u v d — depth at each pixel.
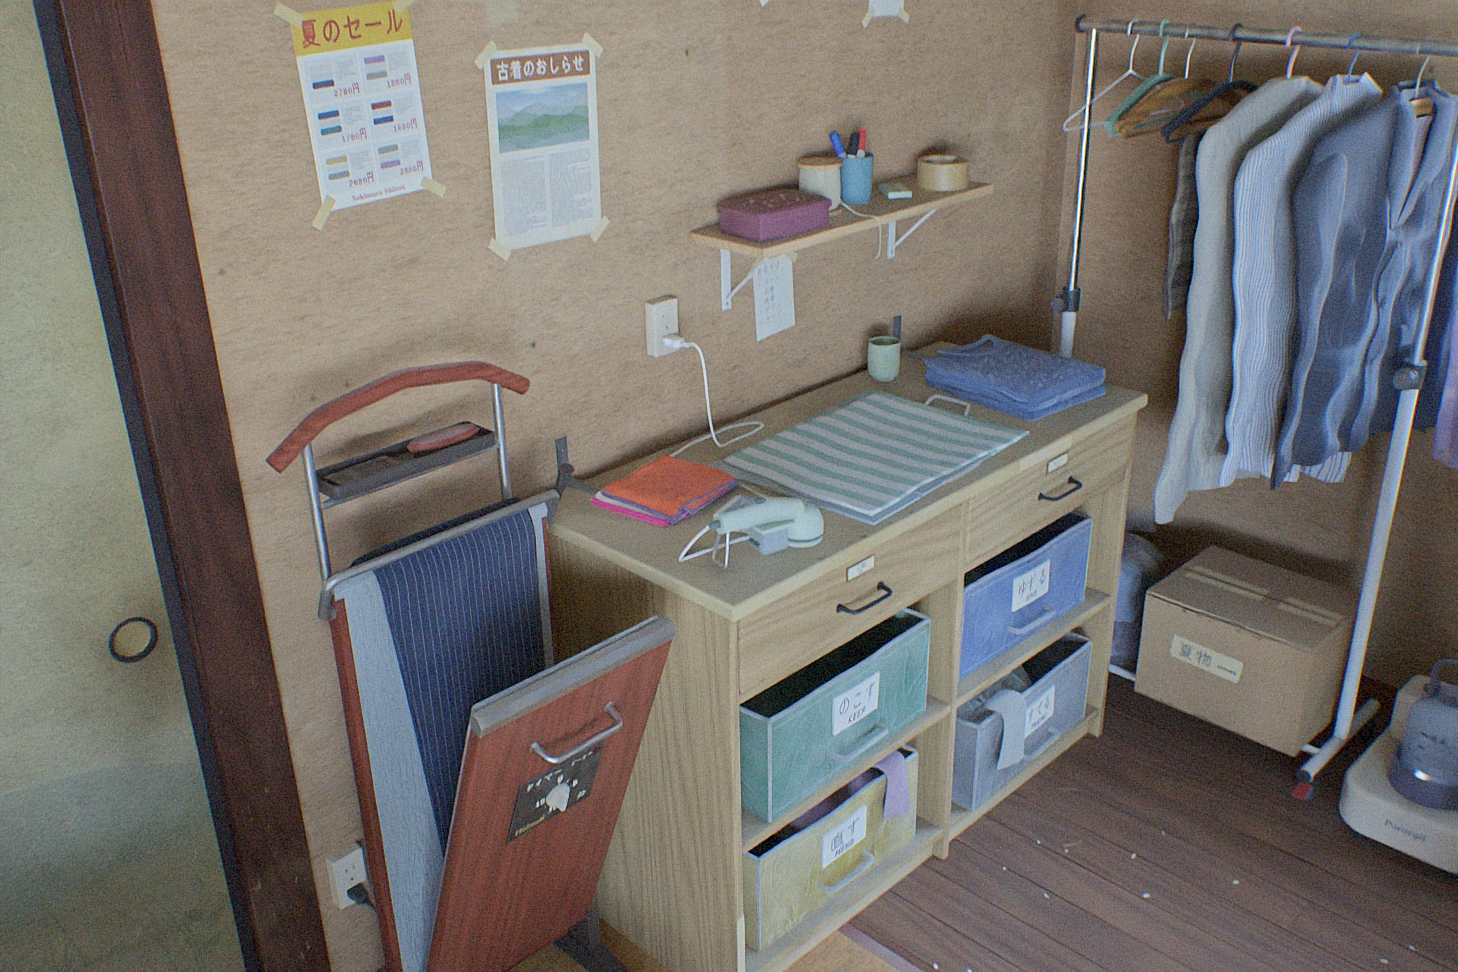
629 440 2.423
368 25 1.846
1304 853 2.614
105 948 1.971
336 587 1.830
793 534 2.067
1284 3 2.725
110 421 1.759
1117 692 3.133
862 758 2.328
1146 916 2.467
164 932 2.035
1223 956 2.374
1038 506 2.487
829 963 2.379
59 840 1.873
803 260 2.621
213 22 1.699
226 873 2.083
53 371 1.691
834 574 2.089
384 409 2.039
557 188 2.150
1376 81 2.648
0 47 1.548
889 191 2.598
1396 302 2.542
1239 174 2.346
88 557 1.789
